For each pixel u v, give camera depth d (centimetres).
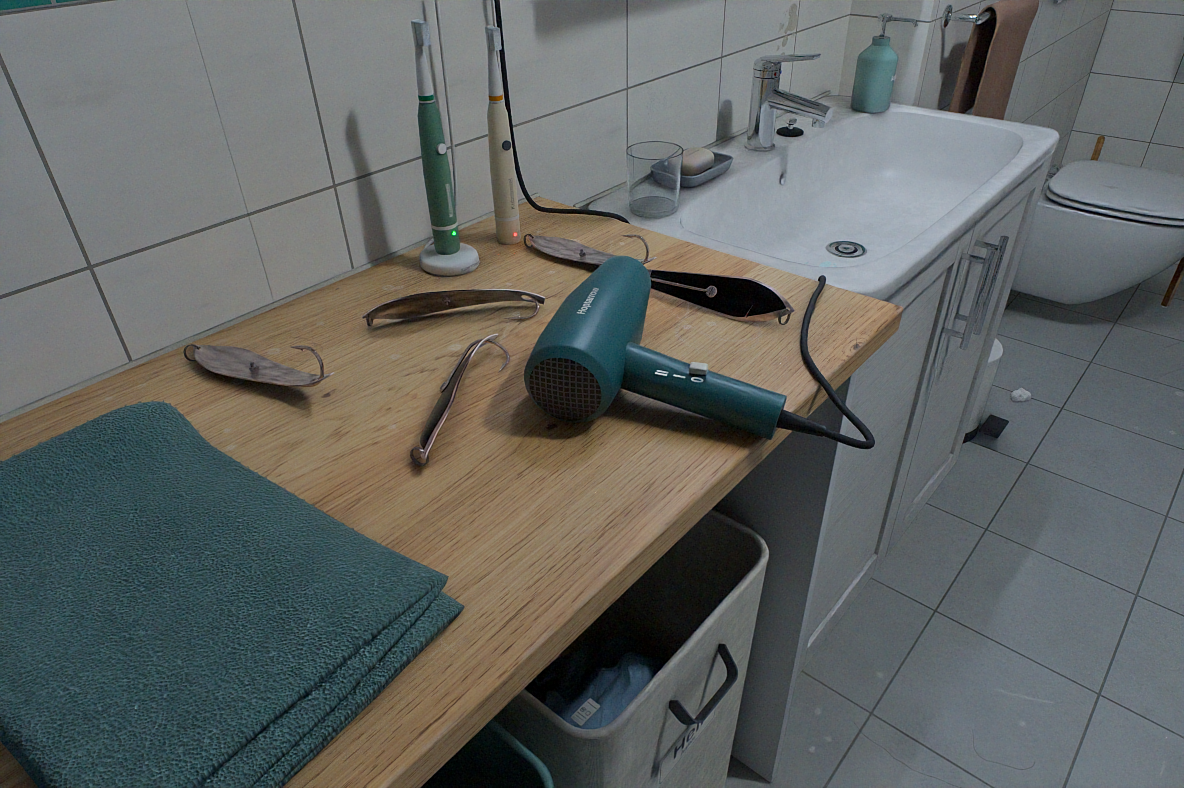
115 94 65.0
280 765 39.6
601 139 113.7
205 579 48.8
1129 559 168.7
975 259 115.5
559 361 59.9
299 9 73.9
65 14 60.5
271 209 79.0
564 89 104.3
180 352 75.4
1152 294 264.9
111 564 50.1
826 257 129.9
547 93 102.2
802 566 102.0
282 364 73.1
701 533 106.5
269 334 77.8
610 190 118.5
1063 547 172.1
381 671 44.0
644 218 109.9
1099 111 277.1
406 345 75.4
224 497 54.9
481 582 50.6
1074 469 193.1
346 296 84.1
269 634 45.0
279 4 72.4
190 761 38.7
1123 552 170.4
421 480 59.1
